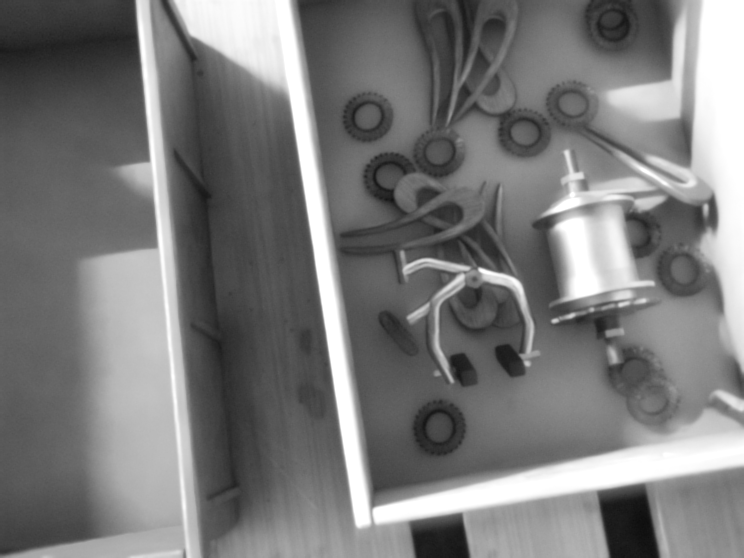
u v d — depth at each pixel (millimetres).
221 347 703
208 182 724
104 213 708
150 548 542
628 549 816
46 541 670
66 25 697
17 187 712
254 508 684
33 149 717
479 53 726
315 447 691
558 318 639
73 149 716
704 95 663
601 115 717
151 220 707
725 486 684
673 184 669
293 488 686
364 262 700
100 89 724
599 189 708
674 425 679
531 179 709
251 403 696
